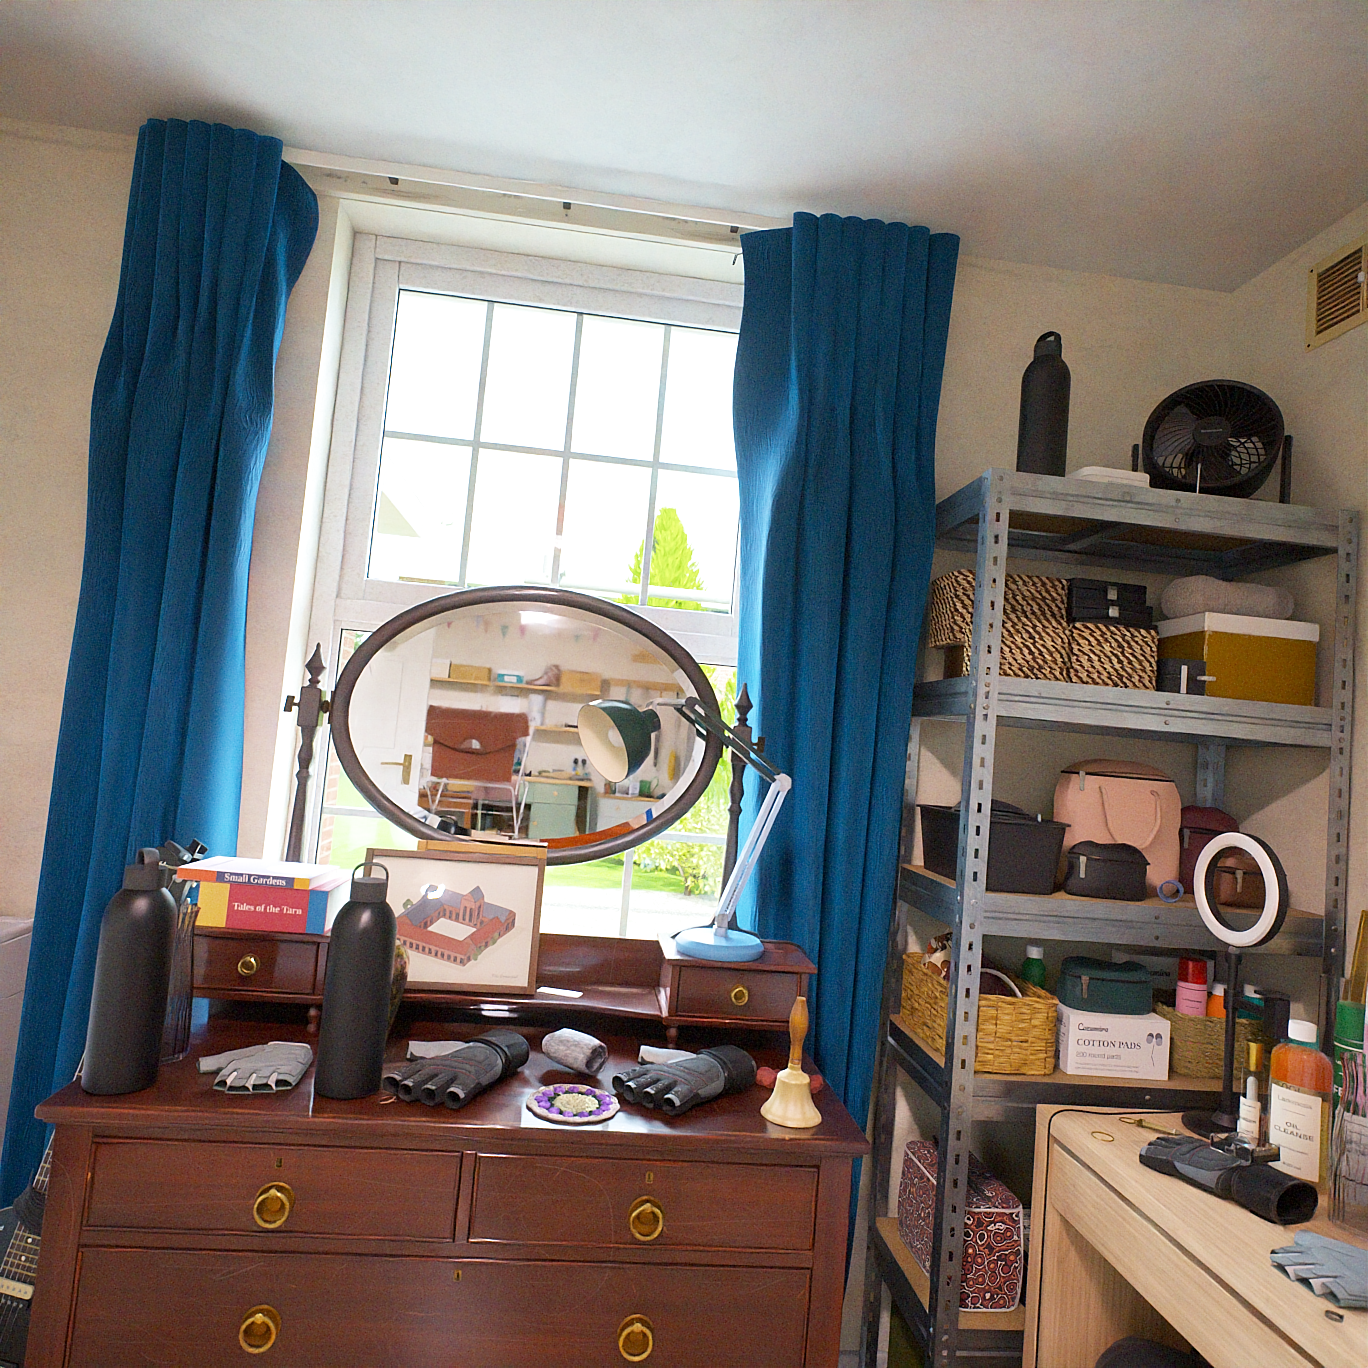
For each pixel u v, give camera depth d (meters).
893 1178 1.879
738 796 1.656
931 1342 1.494
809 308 1.837
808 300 1.834
